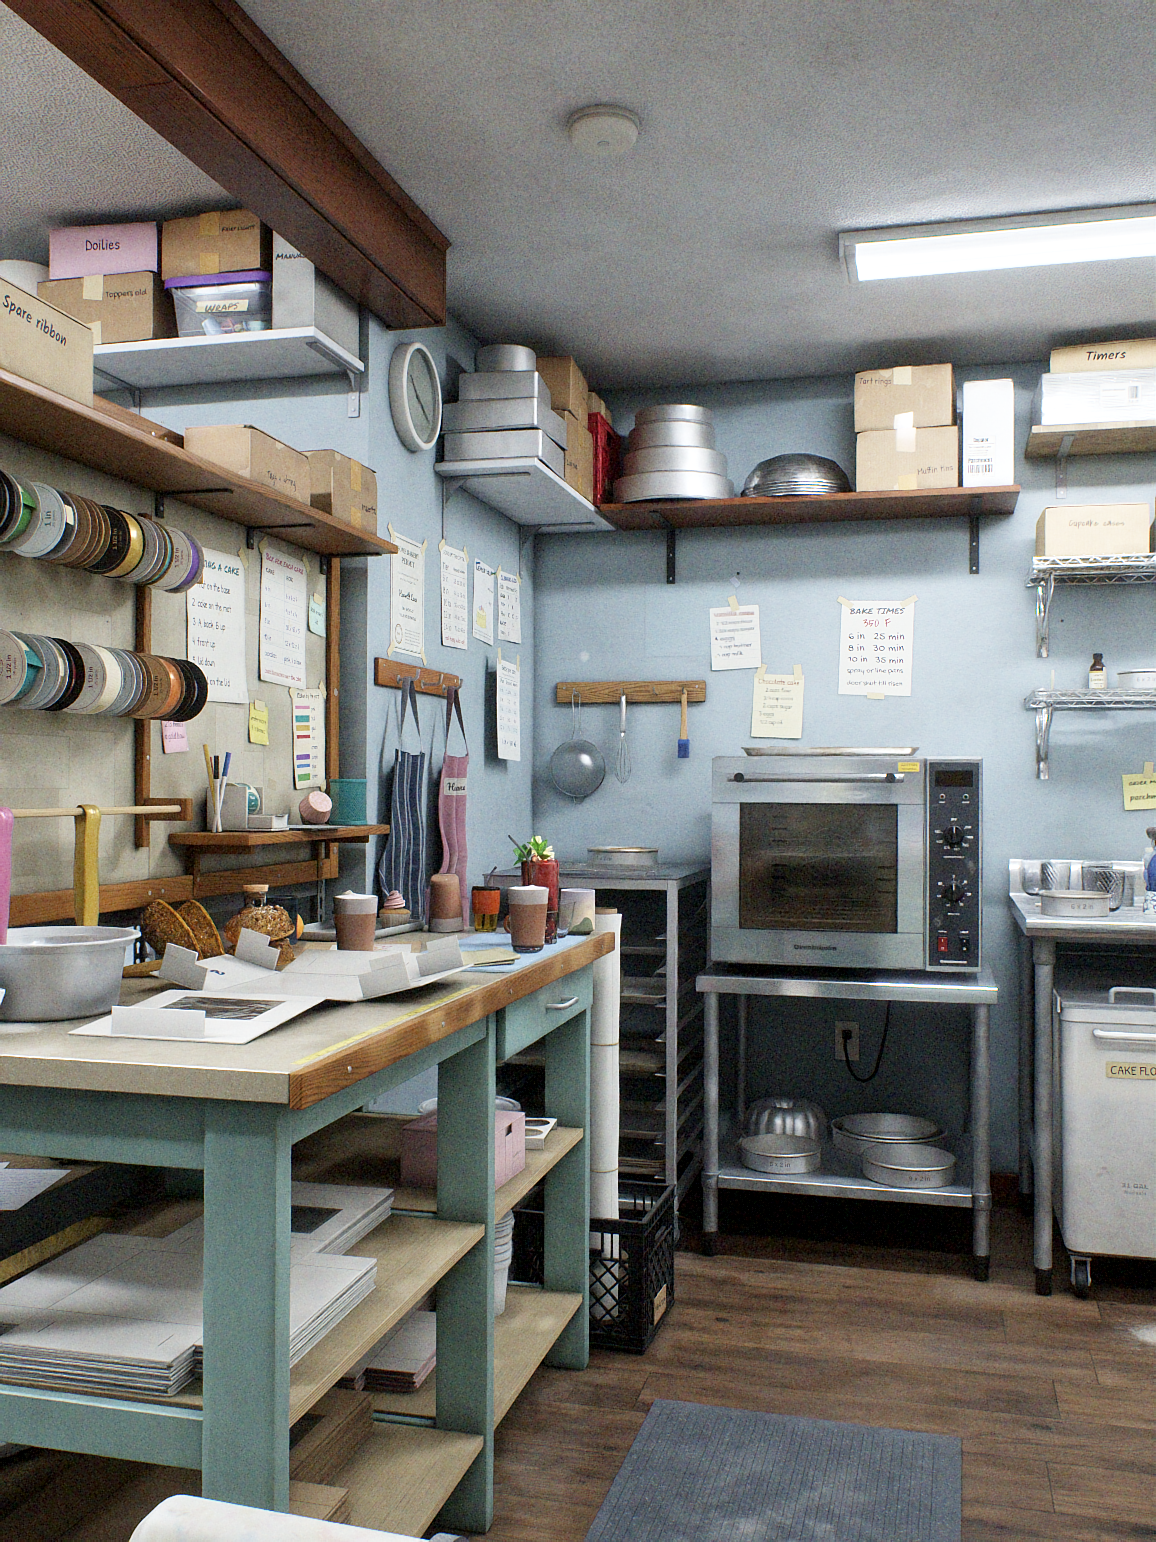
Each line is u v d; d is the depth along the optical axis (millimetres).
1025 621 3978
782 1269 3431
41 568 2056
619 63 2343
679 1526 2230
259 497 2391
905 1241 3647
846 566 4108
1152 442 3787
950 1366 2862
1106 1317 3131
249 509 2497
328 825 2892
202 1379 1630
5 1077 1552
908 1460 2454
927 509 3926
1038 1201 3269
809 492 3819
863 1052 4084
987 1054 3355
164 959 2014
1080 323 3644
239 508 2488
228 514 2544
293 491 2519
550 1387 2752
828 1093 4109
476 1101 2221
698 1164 3867
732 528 4195
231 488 2320
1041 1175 3264
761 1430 2565
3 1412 1596
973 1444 2523
